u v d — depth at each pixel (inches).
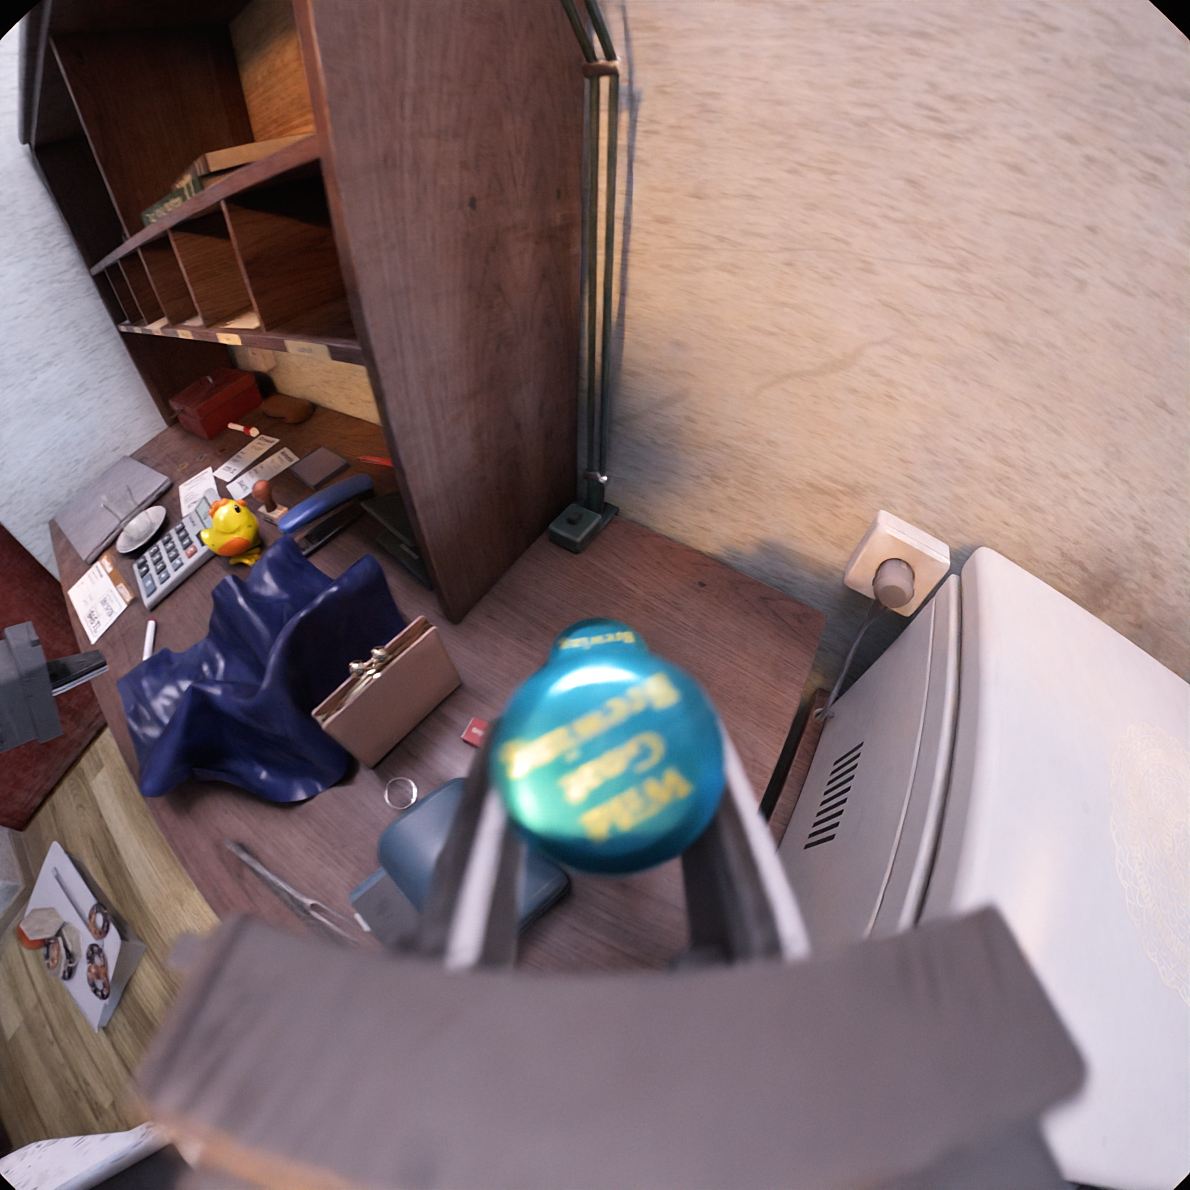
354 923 11.07
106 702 14.31
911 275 8.88
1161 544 8.06
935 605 13.34
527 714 2.43
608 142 8.90
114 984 21.48
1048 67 3.22
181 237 10.04
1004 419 9.86
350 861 12.30
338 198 5.96
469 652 17.42
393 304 8.61
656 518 21.81
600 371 17.40
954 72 4.44
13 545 24.37
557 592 19.31
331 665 14.89
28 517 21.04
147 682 13.68
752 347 13.45
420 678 14.23
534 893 9.49
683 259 12.27
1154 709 7.42
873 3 4.09
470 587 17.84
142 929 27.01
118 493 22.97
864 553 15.09
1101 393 7.30
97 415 23.91
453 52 5.22
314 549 20.22
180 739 11.16
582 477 20.53
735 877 2.20
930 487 13.03
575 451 20.33
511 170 8.71
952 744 9.11
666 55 7.13
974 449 11.14
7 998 16.81
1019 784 6.64
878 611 15.33
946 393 10.61
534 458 17.63
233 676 15.82
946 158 6.07
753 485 17.54
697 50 6.73
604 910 12.04
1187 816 5.36
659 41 6.85
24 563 25.98
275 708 11.61
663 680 2.49
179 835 11.63
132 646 16.33
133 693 13.02
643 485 20.76
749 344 13.43
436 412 11.83
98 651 10.51
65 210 13.07
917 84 5.09
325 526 21.08
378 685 12.62
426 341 10.12
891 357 10.98
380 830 13.07
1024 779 6.69
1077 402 7.96
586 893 12.35
